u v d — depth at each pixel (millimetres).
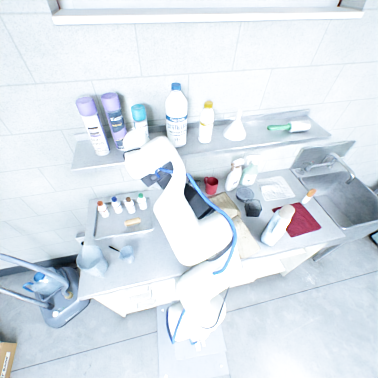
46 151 960
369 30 869
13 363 1405
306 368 1413
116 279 957
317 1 861
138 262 1013
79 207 1322
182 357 805
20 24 615
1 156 928
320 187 1624
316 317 1621
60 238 1546
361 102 1178
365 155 1630
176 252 418
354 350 1484
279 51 851
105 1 716
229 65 848
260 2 819
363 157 1646
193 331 541
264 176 1447
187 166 1257
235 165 1164
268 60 869
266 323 1588
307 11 766
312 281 1807
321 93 1065
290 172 1480
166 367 1395
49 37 653
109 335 1520
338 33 849
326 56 915
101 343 1487
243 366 1414
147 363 1417
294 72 939
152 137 971
